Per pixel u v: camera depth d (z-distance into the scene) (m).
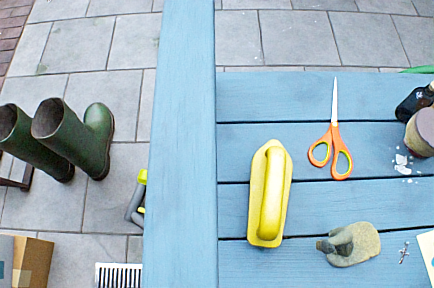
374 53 1.119
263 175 0.440
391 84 0.542
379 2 1.240
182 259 0.241
